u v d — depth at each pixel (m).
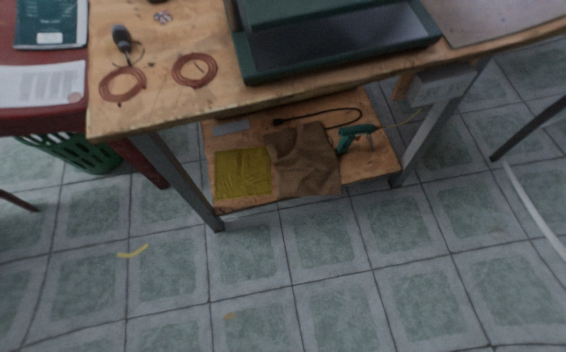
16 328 1.113
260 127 1.233
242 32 0.581
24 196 1.329
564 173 1.280
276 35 0.573
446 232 1.192
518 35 0.593
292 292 1.118
